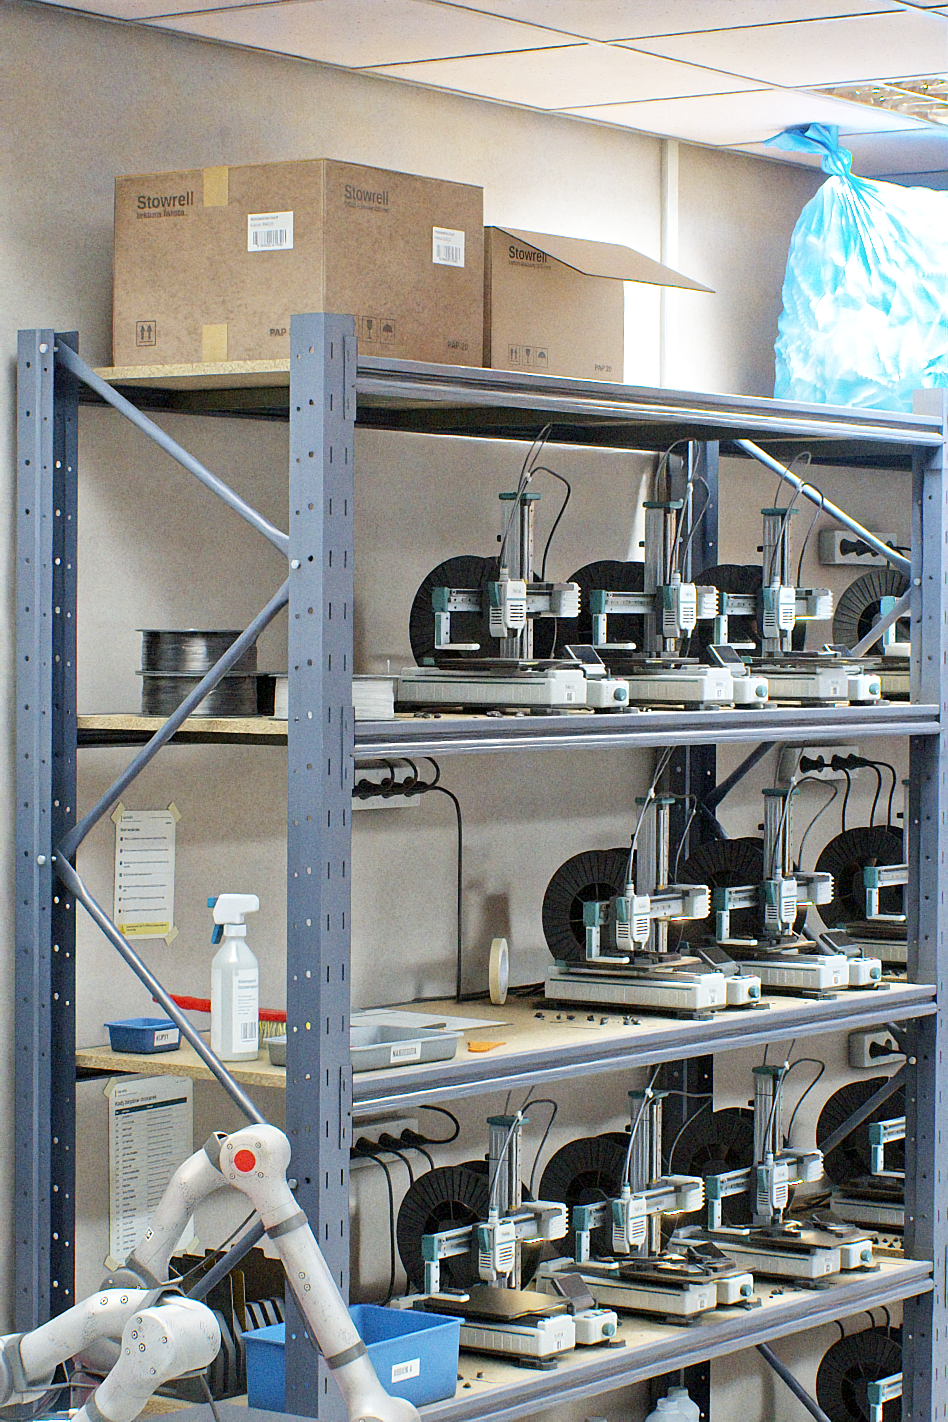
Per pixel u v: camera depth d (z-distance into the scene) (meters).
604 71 6.245
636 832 6.166
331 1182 5.205
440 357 5.546
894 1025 6.794
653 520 6.357
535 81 6.366
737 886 6.866
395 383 5.289
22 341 5.493
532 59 6.117
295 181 5.323
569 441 6.705
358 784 6.240
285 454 6.123
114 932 5.439
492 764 6.642
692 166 7.167
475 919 6.607
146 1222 5.863
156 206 5.474
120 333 5.521
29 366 5.520
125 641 5.795
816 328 6.946
